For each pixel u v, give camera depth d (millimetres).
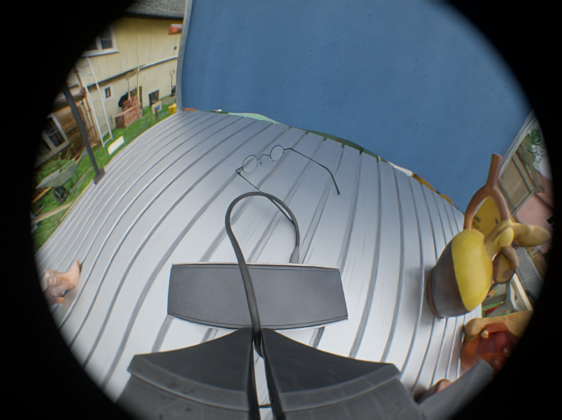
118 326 77
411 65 212
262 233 230
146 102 3559
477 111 150
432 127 303
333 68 314
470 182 309
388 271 216
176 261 180
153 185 251
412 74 232
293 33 257
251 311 87
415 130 335
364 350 140
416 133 339
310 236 253
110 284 112
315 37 247
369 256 230
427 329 147
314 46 271
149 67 2395
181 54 302
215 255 198
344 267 214
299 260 226
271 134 414
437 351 109
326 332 157
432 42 105
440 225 304
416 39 130
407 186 373
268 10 184
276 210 259
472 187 307
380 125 389
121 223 184
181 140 360
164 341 105
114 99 1815
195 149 336
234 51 333
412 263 229
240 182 286
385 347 147
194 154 324
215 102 496
